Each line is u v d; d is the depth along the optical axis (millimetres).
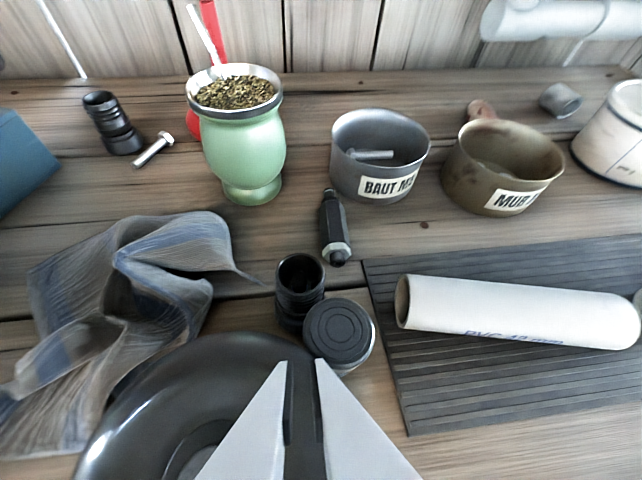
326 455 62
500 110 440
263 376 120
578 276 264
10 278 251
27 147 298
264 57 476
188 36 440
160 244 209
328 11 435
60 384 196
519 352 222
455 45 495
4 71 449
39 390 196
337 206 278
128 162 345
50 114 400
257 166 257
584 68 536
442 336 227
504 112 437
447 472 181
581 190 338
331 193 296
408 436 189
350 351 161
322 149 370
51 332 221
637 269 270
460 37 486
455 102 450
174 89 450
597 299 206
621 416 202
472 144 344
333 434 59
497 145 340
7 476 174
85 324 201
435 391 204
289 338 227
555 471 183
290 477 102
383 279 256
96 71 463
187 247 217
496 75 509
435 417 195
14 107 408
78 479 102
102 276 244
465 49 502
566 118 432
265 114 225
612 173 338
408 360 216
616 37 436
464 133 320
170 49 451
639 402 207
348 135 342
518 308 201
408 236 291
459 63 521
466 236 293
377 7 438
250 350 128
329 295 250
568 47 519
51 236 279
